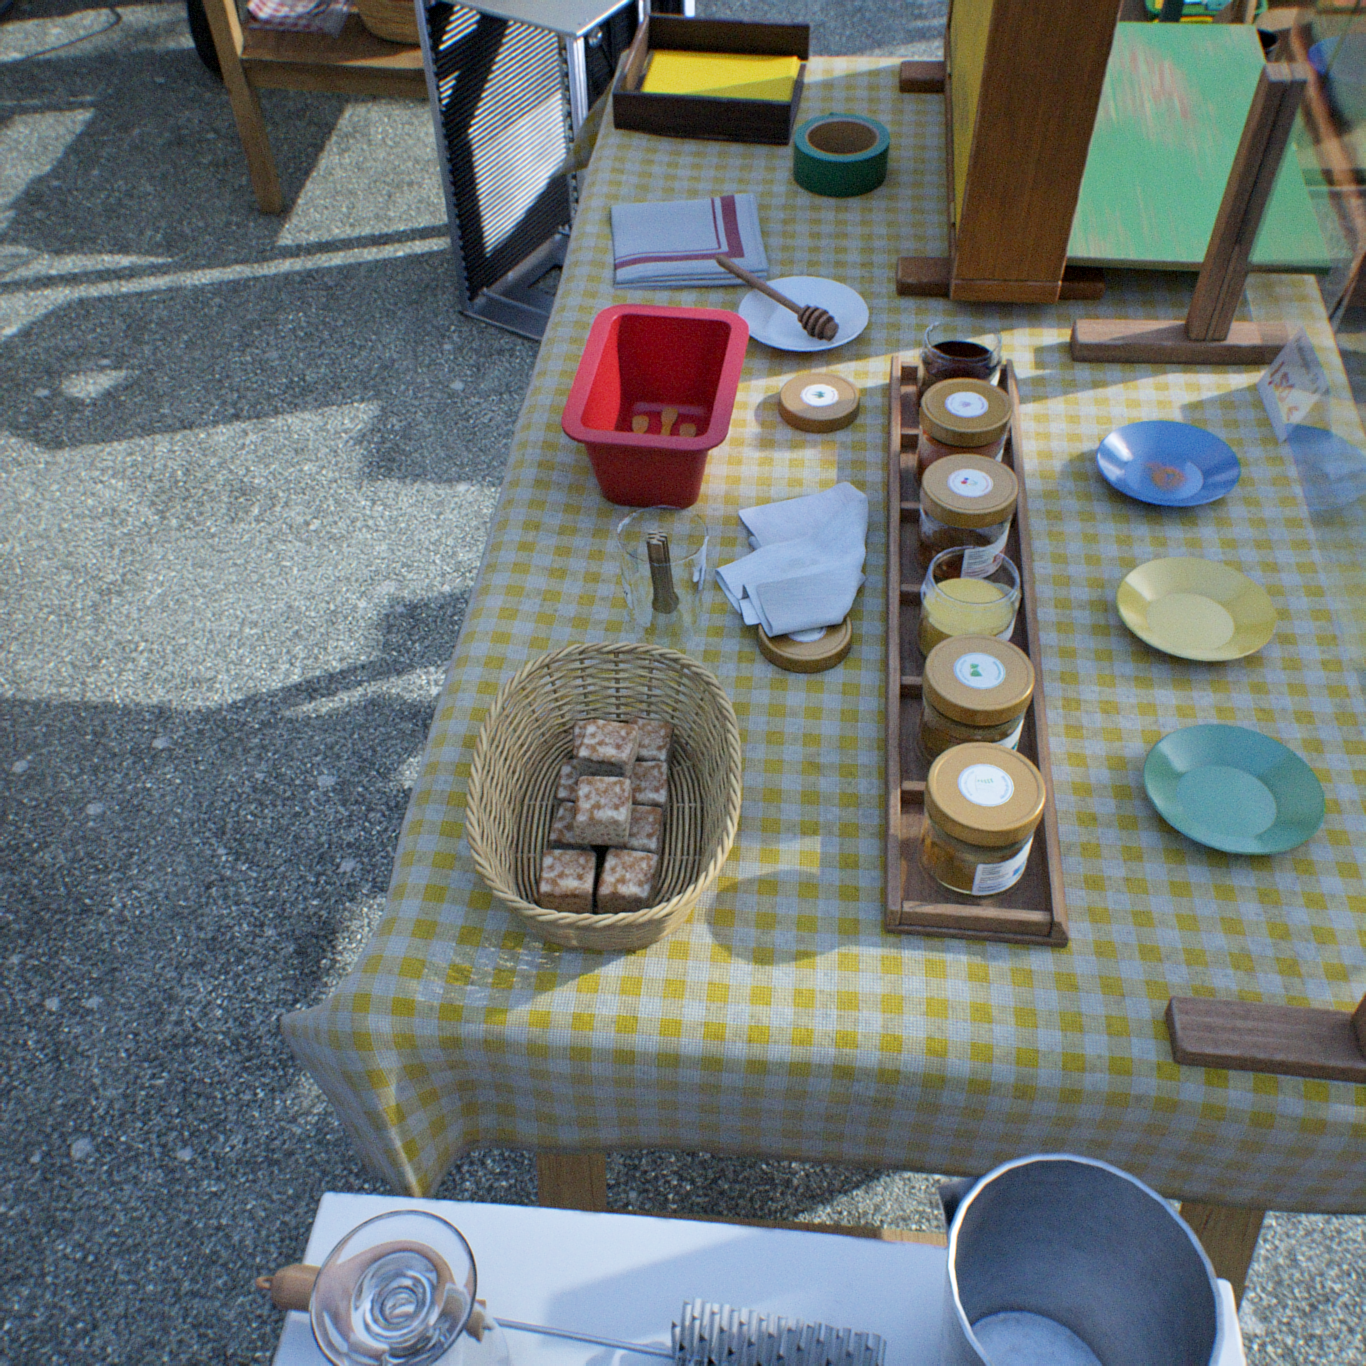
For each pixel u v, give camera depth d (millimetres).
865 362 1320
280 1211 1582
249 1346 1492
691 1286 799
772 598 1079
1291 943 897
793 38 1694
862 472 1213
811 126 1537
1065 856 942
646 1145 944
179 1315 1514
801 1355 728
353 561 2293
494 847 908
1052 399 1277
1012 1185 697
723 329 1219
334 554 2304
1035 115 1223
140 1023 1740
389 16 2781
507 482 1208
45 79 3381
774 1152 933
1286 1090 829
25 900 1862
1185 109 1515
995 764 884
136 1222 1580
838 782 986
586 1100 899
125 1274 1544
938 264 1394
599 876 930
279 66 2788
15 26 3553
